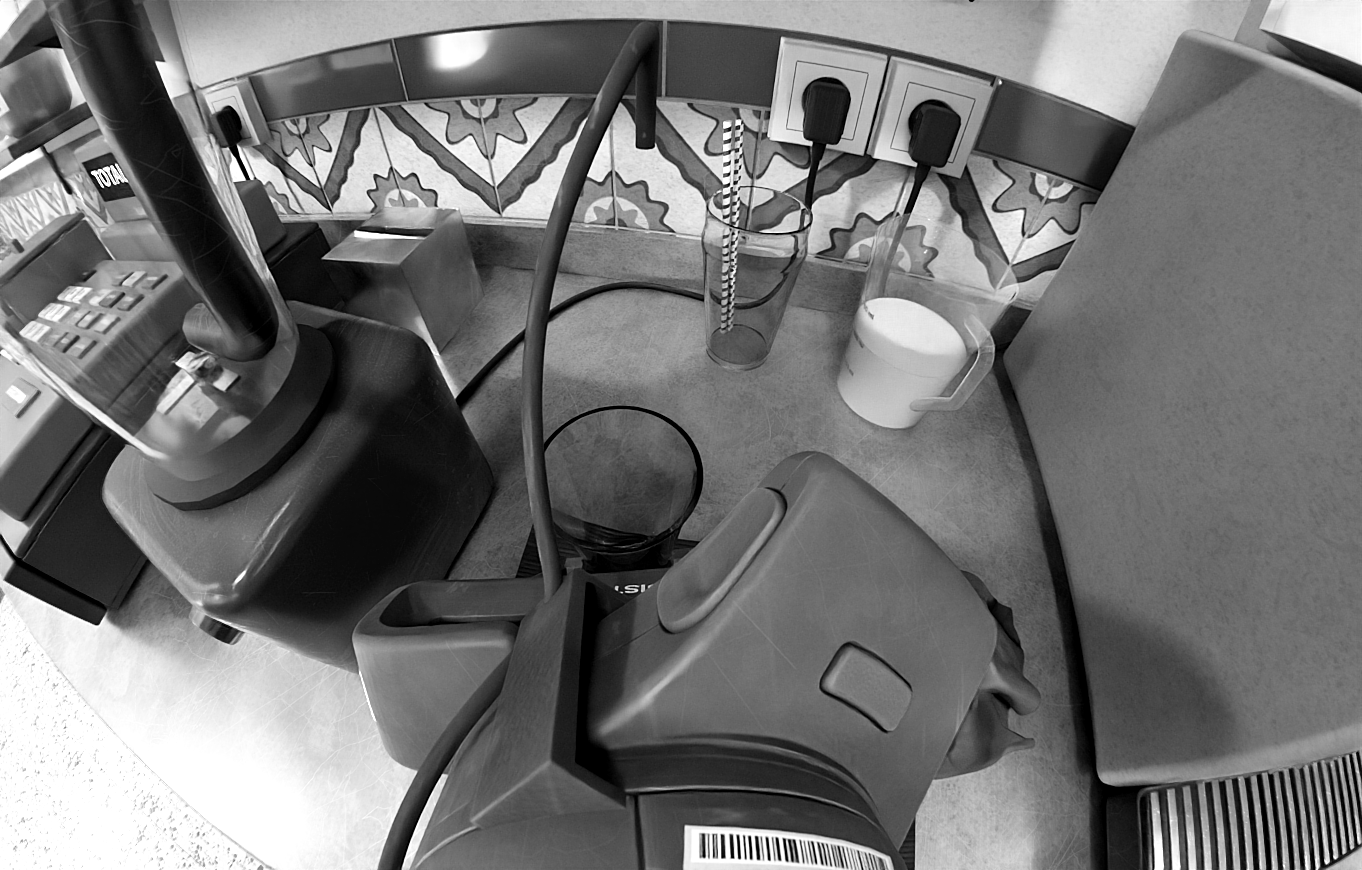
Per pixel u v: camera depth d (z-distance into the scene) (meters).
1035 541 0.318
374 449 0.200
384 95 0.386
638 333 0.457
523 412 0.086
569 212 0.078
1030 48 0.261
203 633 0.235
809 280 0.467
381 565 0.218
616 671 0.067
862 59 0.292
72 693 0.682
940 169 0.341
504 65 0.357
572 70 0.355
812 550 0.071
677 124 0.382
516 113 0.393
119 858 0.459
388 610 0.139
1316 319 0.114
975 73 0.290
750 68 0.332
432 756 0.063
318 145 0.438
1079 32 0.238
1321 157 0.100
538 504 0.088
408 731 0.113
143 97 0.053
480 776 0.052
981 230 0.391
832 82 0.308
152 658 0.212
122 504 0.147
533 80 0.366
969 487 0.352
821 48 0.294
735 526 0.085
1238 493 0.152
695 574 0.083
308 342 0.212
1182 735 0.142
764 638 0.066
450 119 0.404
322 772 0.197
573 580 0.087
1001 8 0.247
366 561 0.206
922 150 0.312
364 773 0.202
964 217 0.386
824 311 0.493
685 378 0.419
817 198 0.410
